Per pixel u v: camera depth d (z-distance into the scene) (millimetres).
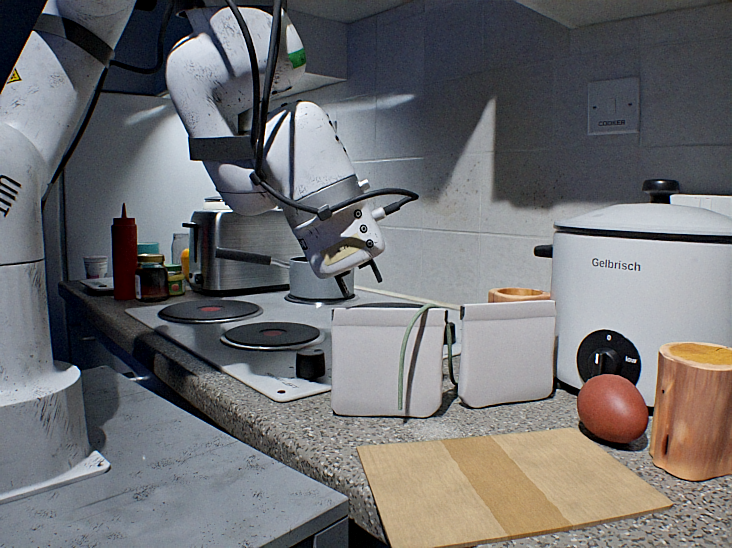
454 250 1077
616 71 790
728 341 486
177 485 396
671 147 737
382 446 456
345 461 437
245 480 410
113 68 1462
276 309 1022
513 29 926
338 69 1279
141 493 381
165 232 1570
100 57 489
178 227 1595
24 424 359
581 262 555
